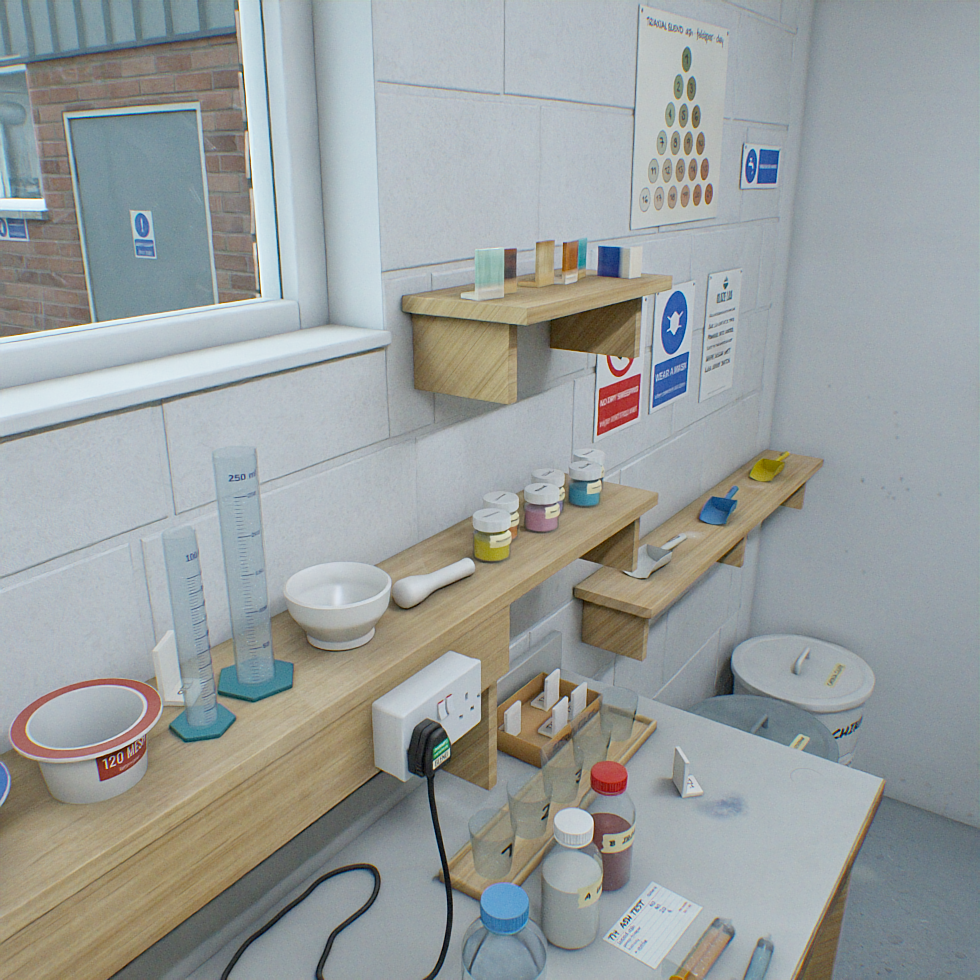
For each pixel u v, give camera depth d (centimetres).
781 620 280.4
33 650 86.3
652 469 199.4
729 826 133.6
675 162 178.5
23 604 84.6
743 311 227.5
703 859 127.2
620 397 178.5
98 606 91.3
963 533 242.2
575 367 162.3
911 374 238.8
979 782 258.1
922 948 221.3
